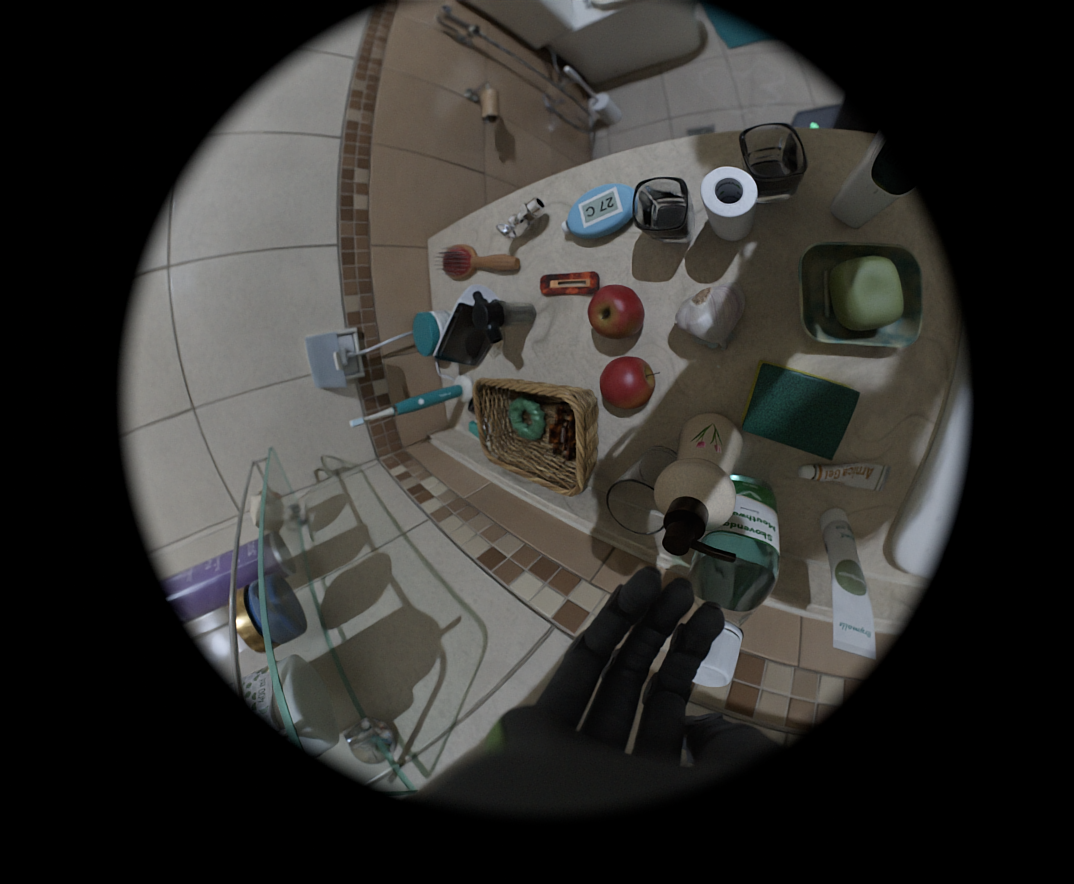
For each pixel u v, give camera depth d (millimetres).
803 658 115
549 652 187
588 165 261
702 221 210
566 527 353
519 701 141
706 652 67
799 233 154
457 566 287
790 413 182
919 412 106
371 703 116
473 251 425
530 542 328
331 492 408
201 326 222
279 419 362
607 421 357
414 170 453
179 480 199
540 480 376
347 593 224
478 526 357
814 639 127
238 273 256
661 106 687
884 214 90
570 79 656
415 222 499
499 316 329
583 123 867
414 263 526
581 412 294
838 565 126
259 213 251
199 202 153
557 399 394
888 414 132
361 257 431
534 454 440
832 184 114
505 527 356
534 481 381
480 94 490
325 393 431
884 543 134
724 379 244
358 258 427
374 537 319
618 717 51
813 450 172
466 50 390
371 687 131
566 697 55
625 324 250
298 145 251
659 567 271
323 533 308
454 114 465
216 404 262
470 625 212
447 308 539
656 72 614
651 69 617
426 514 387
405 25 240
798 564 205
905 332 103
